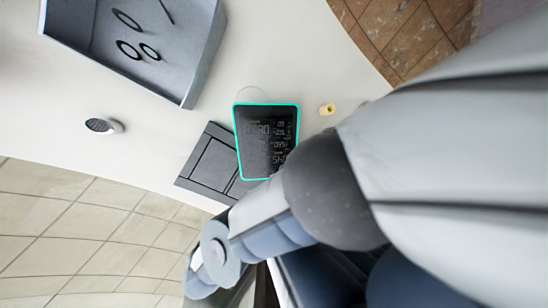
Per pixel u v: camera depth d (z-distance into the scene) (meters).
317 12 0.223
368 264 0.052
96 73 0.212
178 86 0.220
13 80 0.210
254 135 0.205
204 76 0.217
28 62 0.207
